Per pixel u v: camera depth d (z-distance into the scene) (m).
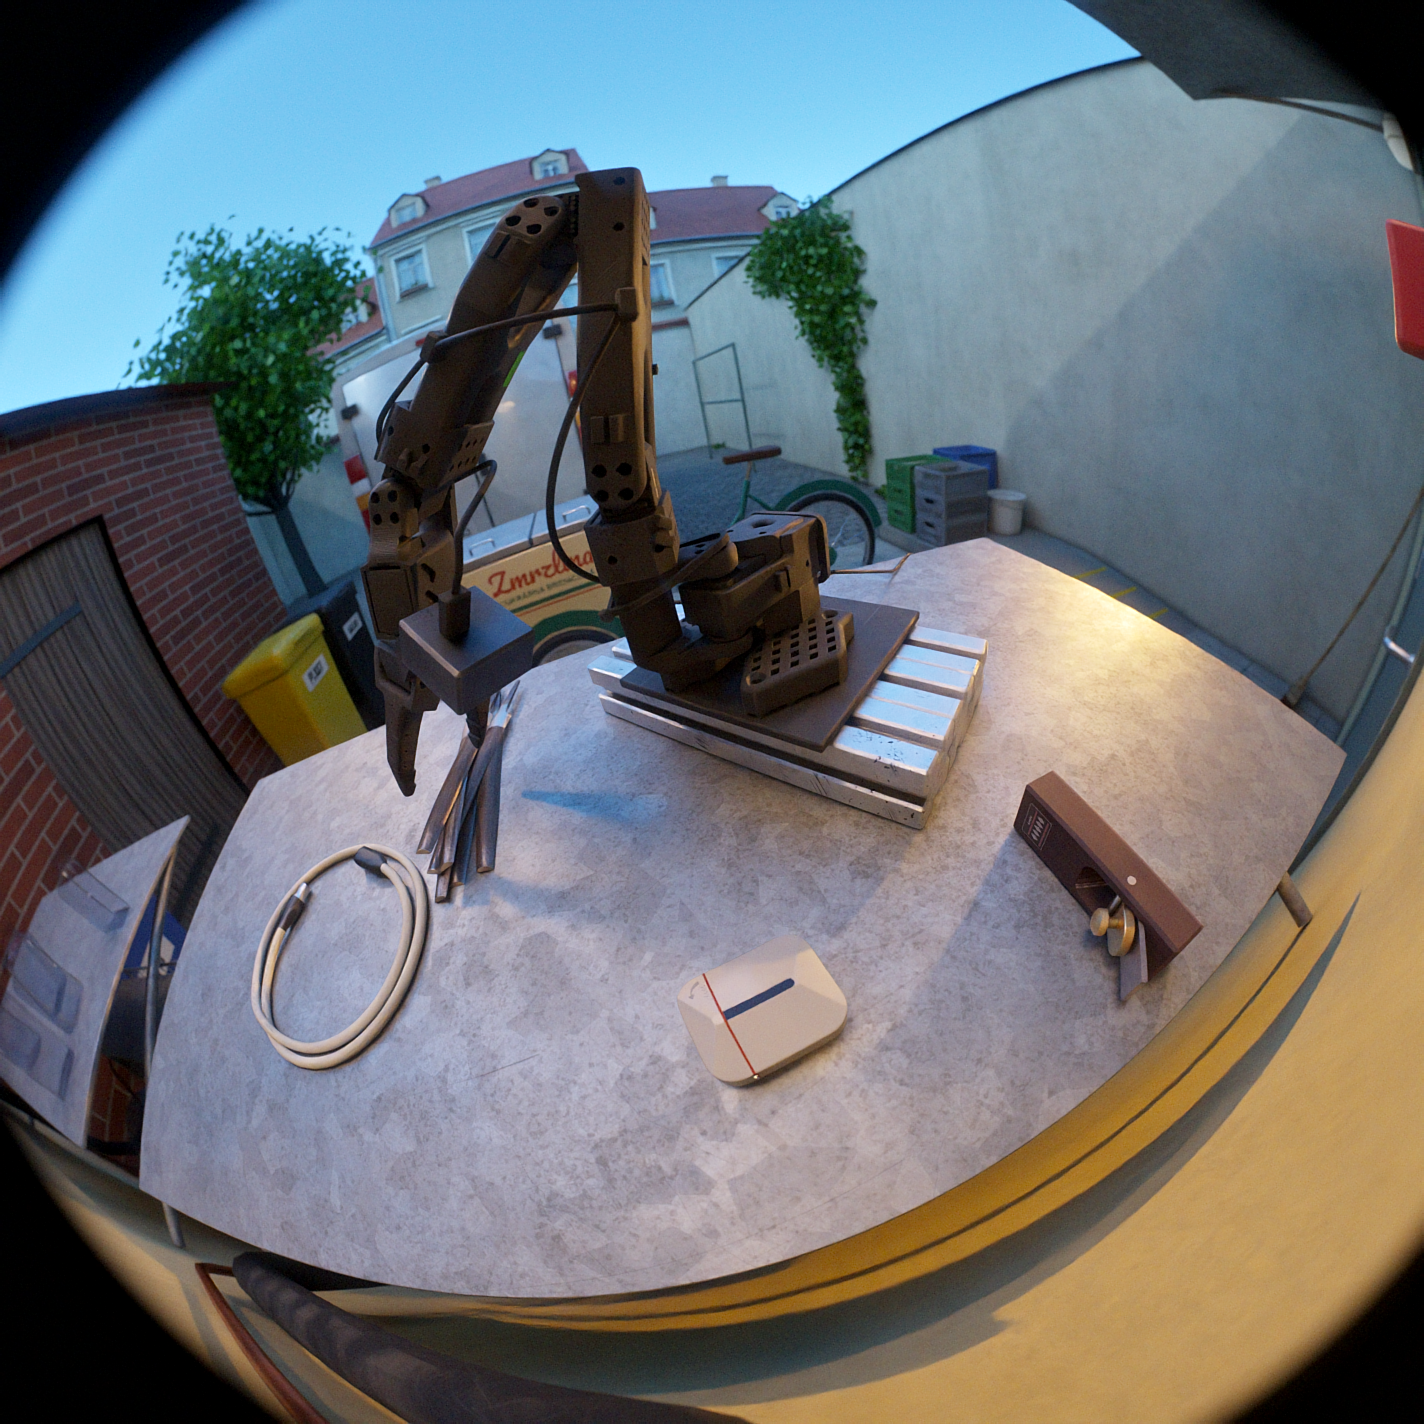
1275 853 0.149
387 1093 0.130
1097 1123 0.235
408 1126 0.119
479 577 1.659
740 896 0.209
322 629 1.869
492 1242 0.085
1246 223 0.671
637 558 0.197
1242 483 1.471
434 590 0.199
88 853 0.506
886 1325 0.084
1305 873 0.315
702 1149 0.122
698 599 0.228
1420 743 0.126
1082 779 0.224
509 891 0.224
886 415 4.208
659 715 0.301
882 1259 0.186
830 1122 0.126
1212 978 0.389
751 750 0.263
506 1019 0.166
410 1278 0.061
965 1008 0.150
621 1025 0.164
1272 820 0.164
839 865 0.215
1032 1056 0.128
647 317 0.165
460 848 0.247
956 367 3.081
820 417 5.423
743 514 2.235
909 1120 0.121
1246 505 1.496
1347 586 1.063
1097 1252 0.065
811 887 0.208
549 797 0.279
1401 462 0.578
